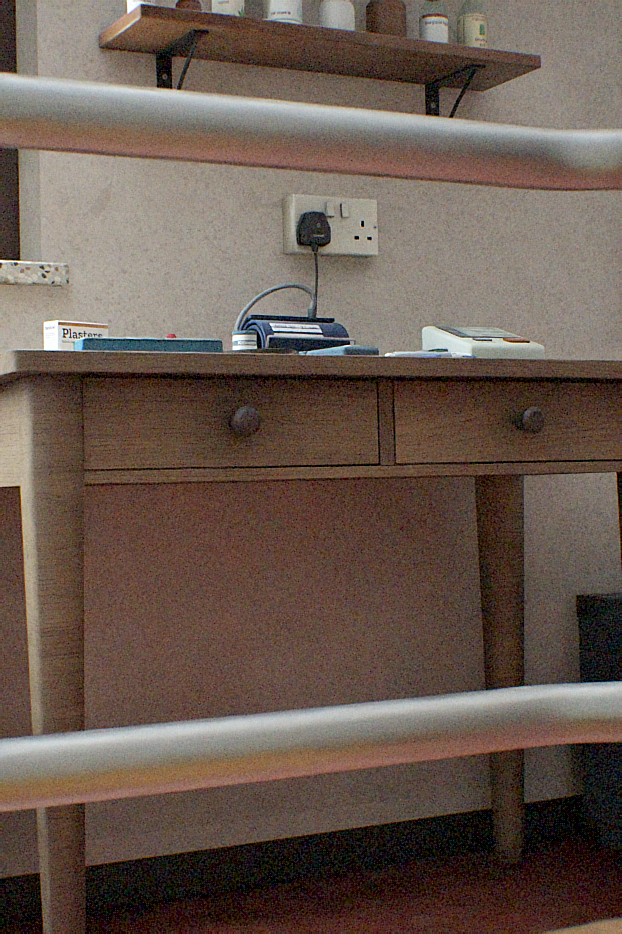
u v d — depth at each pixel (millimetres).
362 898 2203
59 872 1683
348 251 2349
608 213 2631
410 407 1905
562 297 2581
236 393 1796
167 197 2254
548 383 2003
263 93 2331
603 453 2042
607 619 2449
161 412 1752
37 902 2131
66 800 474
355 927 2057
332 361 1815
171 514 2245
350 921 2086
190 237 2270
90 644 2182
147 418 1744
